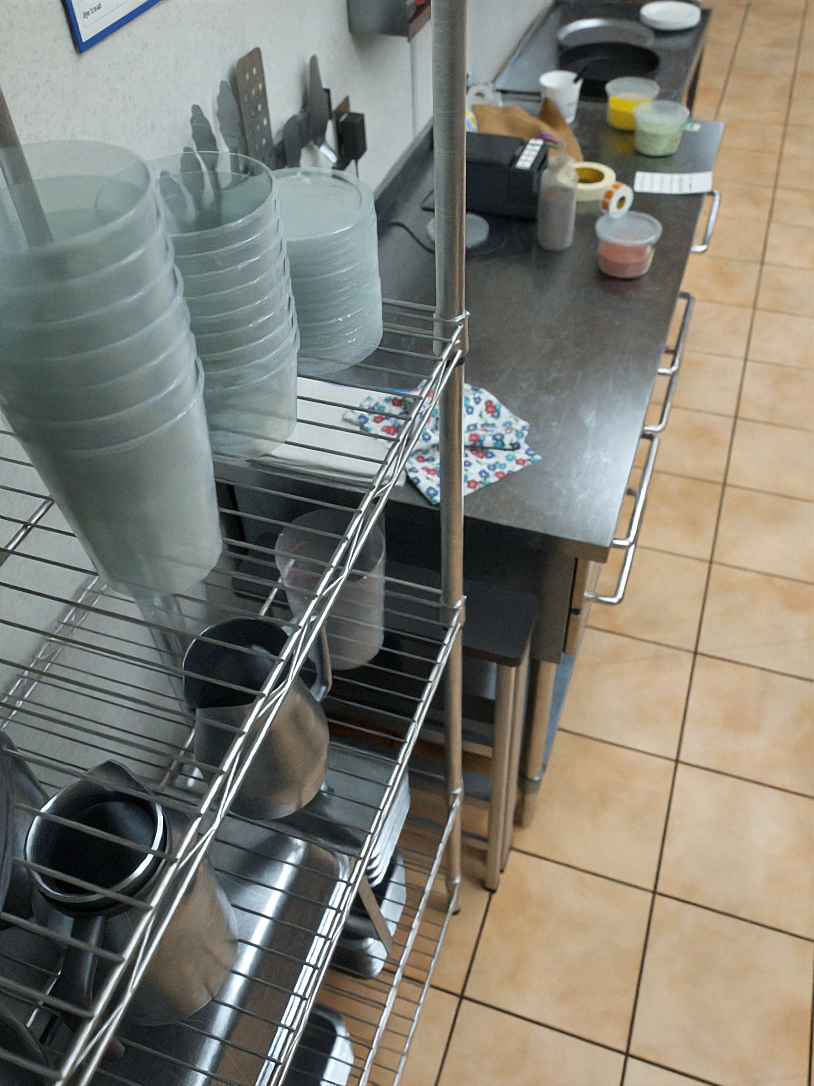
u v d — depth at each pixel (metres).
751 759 2.023
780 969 1.728
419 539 1.371
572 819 1.943
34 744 1.157
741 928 1.781
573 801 1.970
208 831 0.529
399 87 1.847
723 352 3.022
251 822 0.931
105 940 0.672
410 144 1.979
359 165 1.740
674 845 1.897
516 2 2.534
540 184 1.807
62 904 0.668
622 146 2.036
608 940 1.774
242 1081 0.916
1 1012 0.700
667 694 2.143
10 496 1.014
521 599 1.317
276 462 1.360
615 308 1.613
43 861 0.678
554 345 1.545
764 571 2.385
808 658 2.198
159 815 0.683
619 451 1.362
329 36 1.504
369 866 1.303
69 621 1.171
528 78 2.434
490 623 1.290
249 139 1.298
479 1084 1.616
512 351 1.538
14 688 1.057
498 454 1.364
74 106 0.976
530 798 1.825
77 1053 0.432
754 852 1.882
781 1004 1.687
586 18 2.720
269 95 1.361
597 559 1.259
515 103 2.209
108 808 0.765
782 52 4.718
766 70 4.568
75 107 0.978
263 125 1.327
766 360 2.987
